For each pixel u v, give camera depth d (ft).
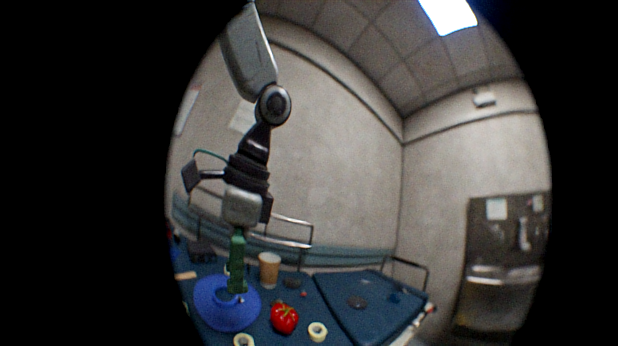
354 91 3.672
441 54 2.438
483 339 0.781
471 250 2.422
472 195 2.863
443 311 2.668
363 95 3.945
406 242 4.668
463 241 2.858
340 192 3.343
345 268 3.324
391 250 4.737
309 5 1.410
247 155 0.305
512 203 1.478
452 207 3.416
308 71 2.655
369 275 2.701
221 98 1.094
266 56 0.221
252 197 0.313
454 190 3.449
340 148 3.393
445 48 2.130
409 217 4.829
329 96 3.162
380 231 4.407
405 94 4.850
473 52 1.459
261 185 0.363
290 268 2.333
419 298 1.764
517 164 1.385
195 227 0.806
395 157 5.361
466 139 3.190
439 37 1.878
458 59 2.184
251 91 0.243
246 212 0.296
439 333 2.428
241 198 0.274
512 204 1.475
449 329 2.225
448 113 3.905
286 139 2.390
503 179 1.912
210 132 1.058
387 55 3.356
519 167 1.313
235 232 0.271
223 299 0.483
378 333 0.965
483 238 2.180
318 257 2.748
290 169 2.467
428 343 2.537
